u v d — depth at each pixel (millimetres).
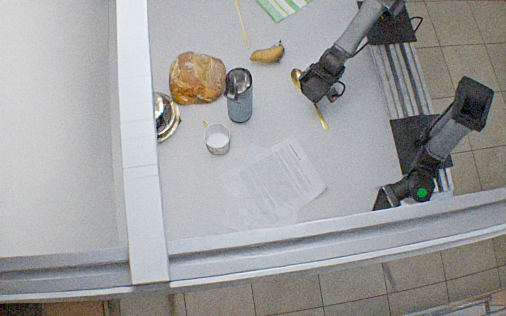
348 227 437
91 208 1150
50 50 968
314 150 1459
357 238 443
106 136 1410
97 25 1434
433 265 2158
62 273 431
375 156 1453
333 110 1500
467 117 1021
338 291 2127
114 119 1491
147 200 429
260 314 2097
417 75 1504
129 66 471
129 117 454
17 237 699
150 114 454
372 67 1549
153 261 412
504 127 2379
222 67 1479
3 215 661
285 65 1549
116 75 1539
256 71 1542
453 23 2581
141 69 470
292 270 425
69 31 1123
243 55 1560
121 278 422
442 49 2523
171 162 1447
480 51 2525
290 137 1471
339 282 2140
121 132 449
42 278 422
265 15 1609
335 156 1453
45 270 432
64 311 1494
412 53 1525
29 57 841
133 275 408
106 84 1487
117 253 429
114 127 1483
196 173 1437
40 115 877
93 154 1237
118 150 1459
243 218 1394
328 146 1463
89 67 1293
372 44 1524
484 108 1027
